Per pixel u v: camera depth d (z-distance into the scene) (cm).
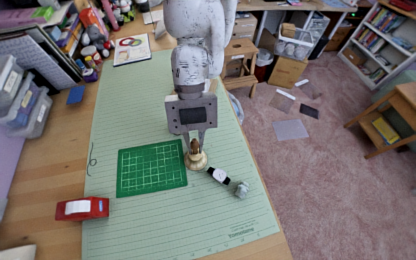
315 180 121.8
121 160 52.2
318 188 118.5
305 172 125.4
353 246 95.9
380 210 107.5
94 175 49.5
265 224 43.2
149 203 45.7
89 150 54.0
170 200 46.4
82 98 67.0
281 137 142.1
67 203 34.5
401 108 96.1
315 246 97.6
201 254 39.3
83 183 48.2
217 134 58.2
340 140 141.1
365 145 138.3
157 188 47.8
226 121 61.2
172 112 37.1
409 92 92.7
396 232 98.7
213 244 40.6
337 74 191.7
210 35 29.7
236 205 45.9
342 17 154.7
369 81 178.3
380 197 112.8
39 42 50.2
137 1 103.5
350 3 143.8
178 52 30.7
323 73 191.3
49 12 53.7
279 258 38.8
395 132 125.8
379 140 121.3
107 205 44.0
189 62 31.5
